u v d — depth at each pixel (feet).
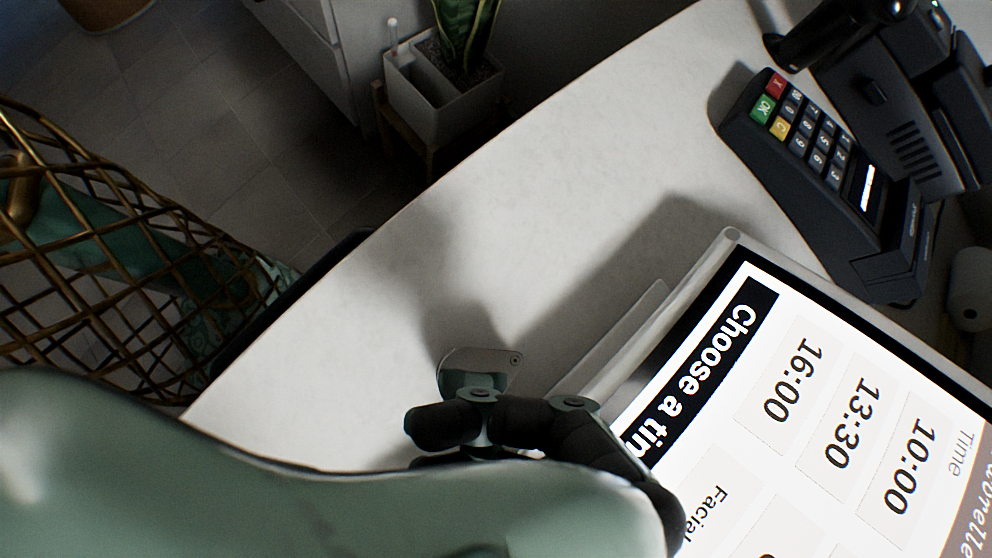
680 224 0.692
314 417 0.530
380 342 0.567
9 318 2.612
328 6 1.986
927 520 0.230
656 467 0.390
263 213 3.451
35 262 1.101
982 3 0.607
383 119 3.000
